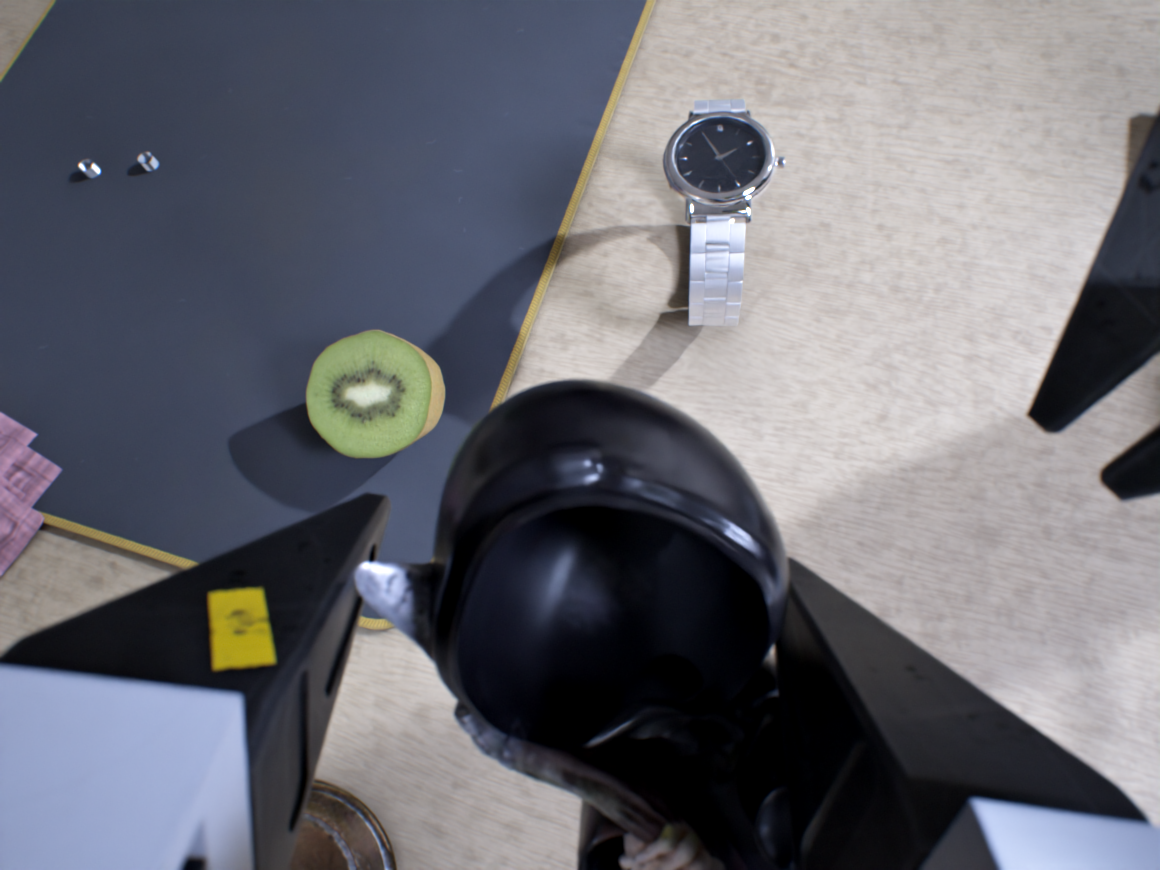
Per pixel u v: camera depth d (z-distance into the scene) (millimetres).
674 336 379
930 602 326
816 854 102
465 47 451
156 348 402
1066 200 383
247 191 431
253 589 96
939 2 432
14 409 398
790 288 382
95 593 364
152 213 432
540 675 124
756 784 120
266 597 95
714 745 122
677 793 125
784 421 359
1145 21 414
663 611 129
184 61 468
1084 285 92
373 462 369
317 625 93
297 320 400
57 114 463
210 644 85
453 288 397
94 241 429
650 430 106
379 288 401
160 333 405
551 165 417
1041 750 94
